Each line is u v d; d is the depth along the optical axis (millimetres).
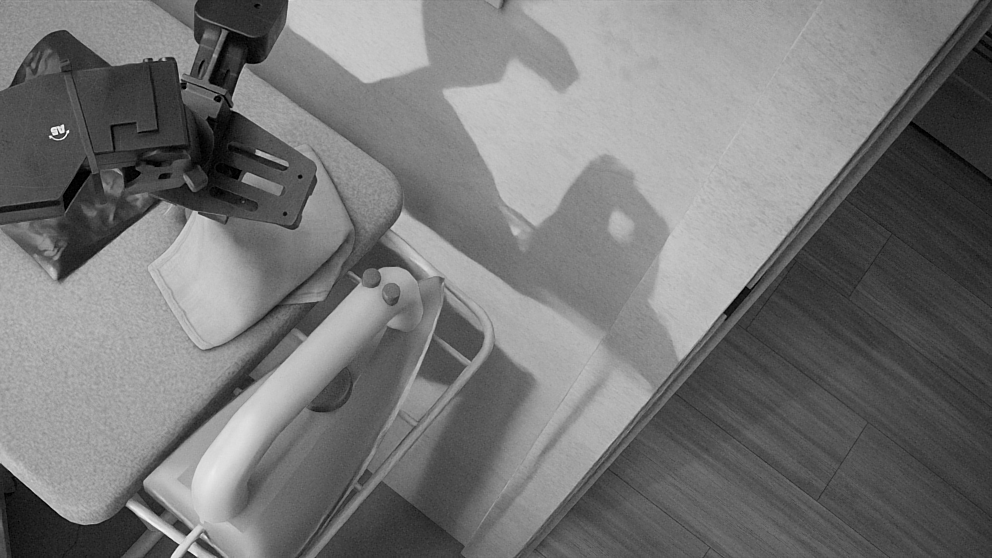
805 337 1893
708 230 782
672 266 841
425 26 840
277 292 831
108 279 850
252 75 928
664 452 1795
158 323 840
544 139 851
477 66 836
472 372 869
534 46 778
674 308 880
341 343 712
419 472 1599
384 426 839
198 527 753
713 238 785
